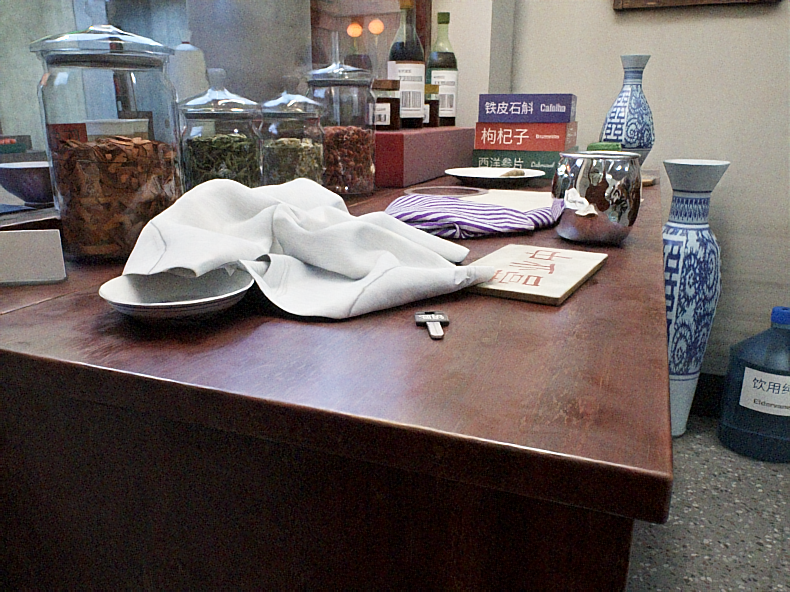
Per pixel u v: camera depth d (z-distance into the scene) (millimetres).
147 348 391
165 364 366
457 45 1691
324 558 346
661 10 1756
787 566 1336
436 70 1523
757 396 1700
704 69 1755
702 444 1825
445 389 334
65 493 414
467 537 308
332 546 341
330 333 418
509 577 305
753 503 1551
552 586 298
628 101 1462
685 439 1853
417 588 328
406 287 467
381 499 321
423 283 475
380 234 551
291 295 495
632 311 465
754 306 1864
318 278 544
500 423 298
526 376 351
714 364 1948
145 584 408
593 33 1833
